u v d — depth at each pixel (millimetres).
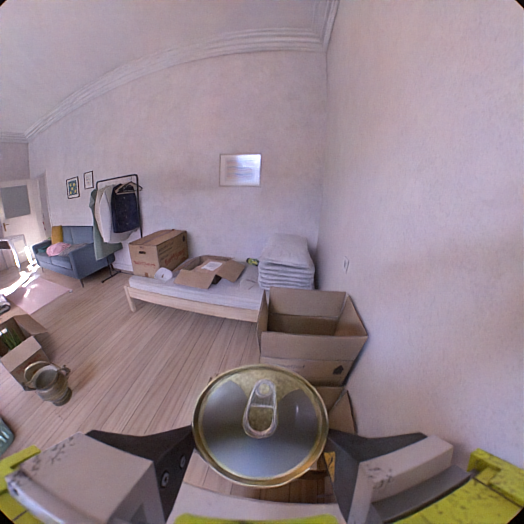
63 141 2068
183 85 1660
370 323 653
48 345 1025
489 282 183
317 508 100
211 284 1735
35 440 358
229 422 78
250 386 90
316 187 1946
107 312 1689
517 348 108
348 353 638
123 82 1633
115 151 2065
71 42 691
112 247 2322
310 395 85
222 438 73
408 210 461
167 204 2255
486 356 159
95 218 1934
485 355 161
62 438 461
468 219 237
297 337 617
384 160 590
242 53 1444
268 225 2176
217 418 79
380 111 554
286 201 2051
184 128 1877
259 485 55
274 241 1630
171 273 1743
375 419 421
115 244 2373
